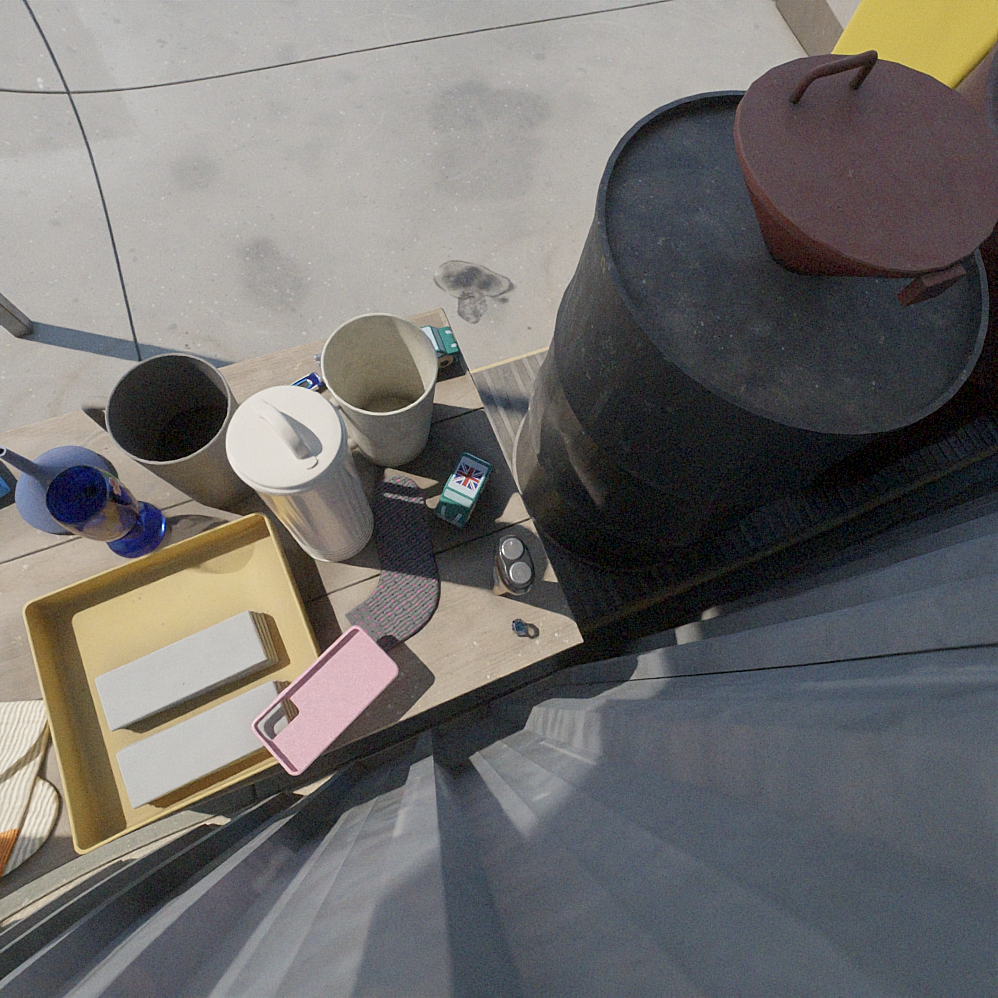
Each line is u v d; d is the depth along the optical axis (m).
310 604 0.789
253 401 0.548
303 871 0.548
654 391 0.823
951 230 0.669
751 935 0.177
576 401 1.029
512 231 2.083
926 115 0.723
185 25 2.220
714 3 2.612
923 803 0.183
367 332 0.743
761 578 1.784
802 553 1.825
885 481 1.743
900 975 0.147
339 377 0.762
